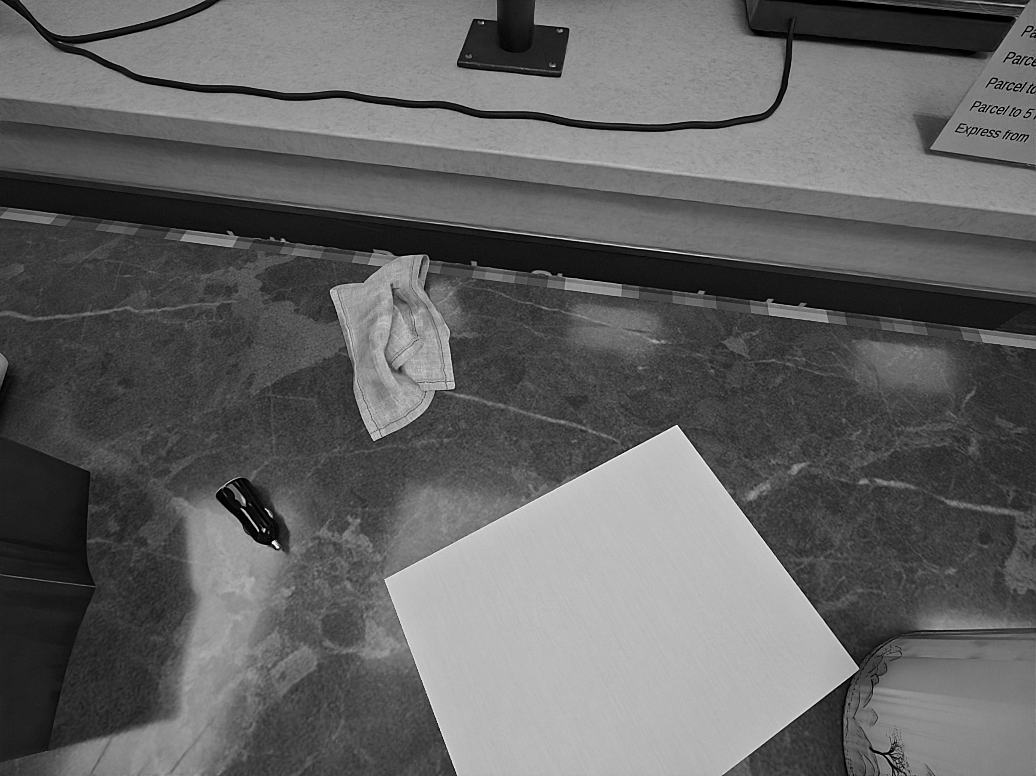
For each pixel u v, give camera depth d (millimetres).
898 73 544
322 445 428
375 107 493
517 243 576
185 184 578
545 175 477
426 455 426
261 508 383
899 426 449
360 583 374
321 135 475
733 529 378
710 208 499
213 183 570
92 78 507
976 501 416
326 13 582
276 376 461
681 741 311
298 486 410
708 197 472
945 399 464
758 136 483
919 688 290
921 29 542
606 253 569
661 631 342
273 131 479
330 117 483
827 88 527
